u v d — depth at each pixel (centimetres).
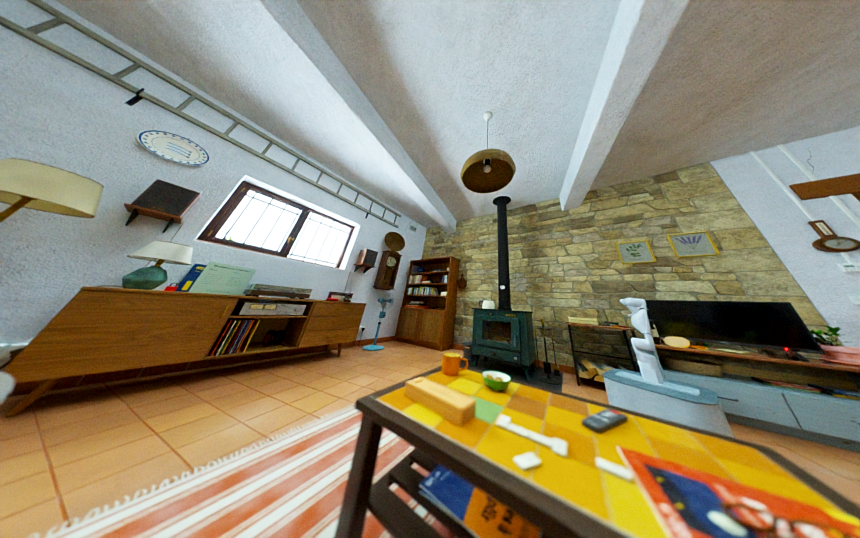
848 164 155.4
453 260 318.6
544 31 118.5
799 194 161.9
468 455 35.6
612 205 240.1
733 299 158.9
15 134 105.4
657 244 200.7
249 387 121.1
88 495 53.3
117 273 124.0
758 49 120.0
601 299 207.6
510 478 31.3
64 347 88.7
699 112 157.9
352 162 241.9
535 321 233.5
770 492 31.5
